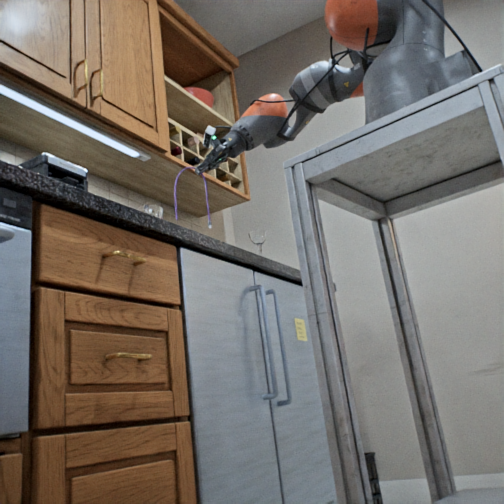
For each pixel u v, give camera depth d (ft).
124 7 6.854
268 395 5.192
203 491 4.121
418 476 7.343
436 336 7.669
